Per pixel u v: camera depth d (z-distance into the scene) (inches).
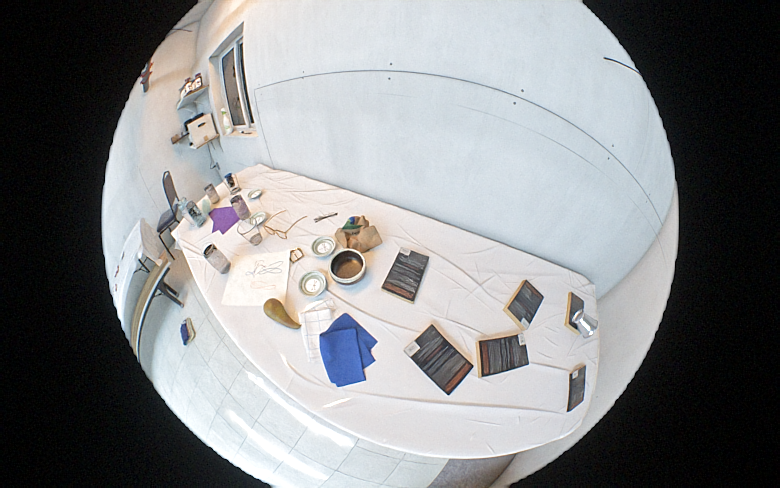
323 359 13.61
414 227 28.56
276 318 15.25
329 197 32.97
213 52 19.06
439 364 13.93
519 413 8.37
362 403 11.29
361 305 19.09
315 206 31.00
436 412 10.62
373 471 11.52
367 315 18.24
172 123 31.01
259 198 31.97
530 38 8.11
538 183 18.43
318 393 11.34
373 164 28.30
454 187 24.90
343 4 11.68
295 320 16.79
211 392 15.45
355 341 15.75
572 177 15.18
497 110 15.75
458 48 12.86
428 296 20.33
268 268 21.03
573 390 6.84
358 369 13.70
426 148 22.86
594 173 12.77
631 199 9.30
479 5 7.89
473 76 14.44
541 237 22.76
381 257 24.16
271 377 11.16
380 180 29.92
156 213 35.09
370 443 19.00
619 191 10.77
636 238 10.08
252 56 19.97
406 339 16.54
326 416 9.47
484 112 16.62
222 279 18.30
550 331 15.42
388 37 14.42
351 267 22.15
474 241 26.75
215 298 15.74
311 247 23.42
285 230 26.35
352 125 24.90
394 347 15.87
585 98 8.57
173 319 25.05
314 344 14.94
